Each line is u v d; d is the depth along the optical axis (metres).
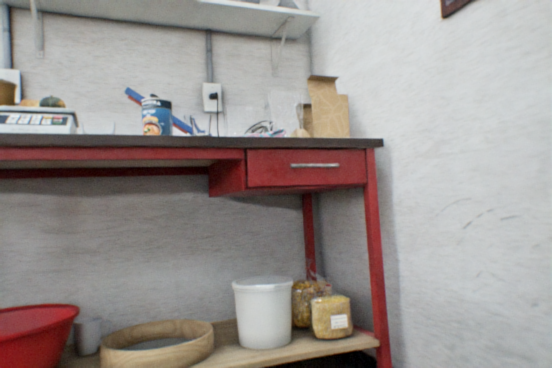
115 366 1.241
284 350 1.359
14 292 1.581
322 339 1.452
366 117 1.650
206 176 1.855
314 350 1.346
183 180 1.820
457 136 1.234
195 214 1.824
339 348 1.371
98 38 1.758
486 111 1.143
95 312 1.662
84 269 1.662
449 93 1.260
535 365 1.046
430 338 1.357
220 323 1.725
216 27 1.890
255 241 1.904
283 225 1.957
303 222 1.940
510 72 1.079
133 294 1.713
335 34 1.862
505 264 1.102
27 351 1.166
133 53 1.799
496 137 1.116
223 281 1.839
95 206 1.694
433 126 1.321
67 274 1.641
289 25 1.906
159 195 1.780
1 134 1.081
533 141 1.026
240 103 1.940
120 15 1.747
